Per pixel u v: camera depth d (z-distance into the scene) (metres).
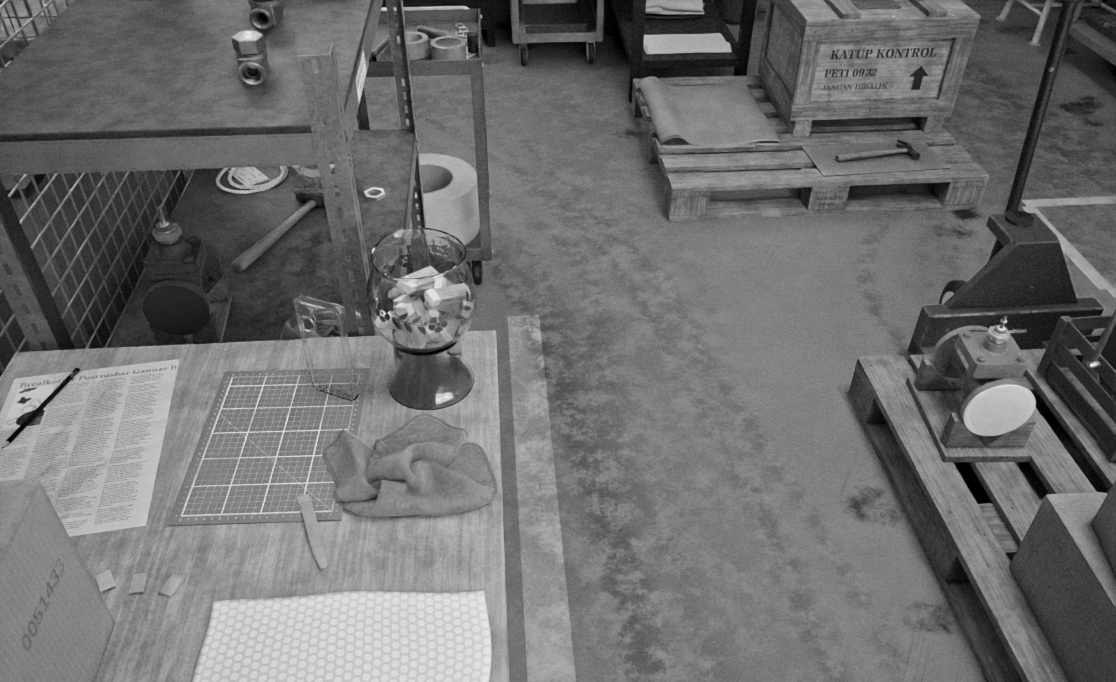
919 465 2.188
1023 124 4.020
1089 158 3.767
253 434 1.262
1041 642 1.809
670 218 3.346
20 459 1.224
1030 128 2.463
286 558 1.099
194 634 1.016
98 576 1.071
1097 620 1.647
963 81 4.395
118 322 1.845
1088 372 2.258
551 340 2.790
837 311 2.917
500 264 3.118
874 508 2.267
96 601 0.956
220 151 1.263
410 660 0.988
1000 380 2.098
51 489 1.182
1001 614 1.860
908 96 3.538
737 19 4.980
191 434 1.265
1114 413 2.171
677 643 1.964
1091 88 4.337
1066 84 4.373
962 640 1.974
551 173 3.636
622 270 3.094
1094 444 2.248
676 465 2.379
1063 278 2.560
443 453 1.203
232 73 1.389
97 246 1.883
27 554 0.825
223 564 1.091
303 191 2.173
